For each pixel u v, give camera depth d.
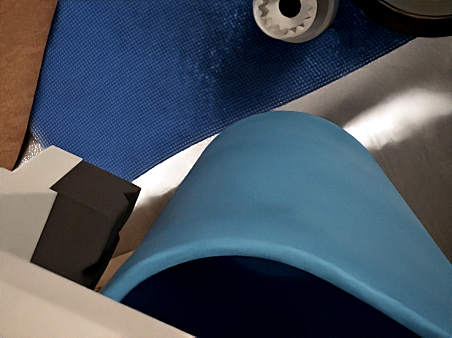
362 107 0.285
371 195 0.108
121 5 0.301
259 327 0.157
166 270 0.146
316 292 0.167
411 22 0.261
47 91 0.323
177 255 0.066
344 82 0.284
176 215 0.086
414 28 0.262
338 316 0.154
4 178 0.077
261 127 0.135
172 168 0.318
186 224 0.073
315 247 0.067
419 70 0.274
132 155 0.320
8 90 0.300
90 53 0.311
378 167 0.141
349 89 0.284
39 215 0.080
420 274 0.083
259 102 0.295
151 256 0.067
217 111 0.302
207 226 0.070
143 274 0.067
